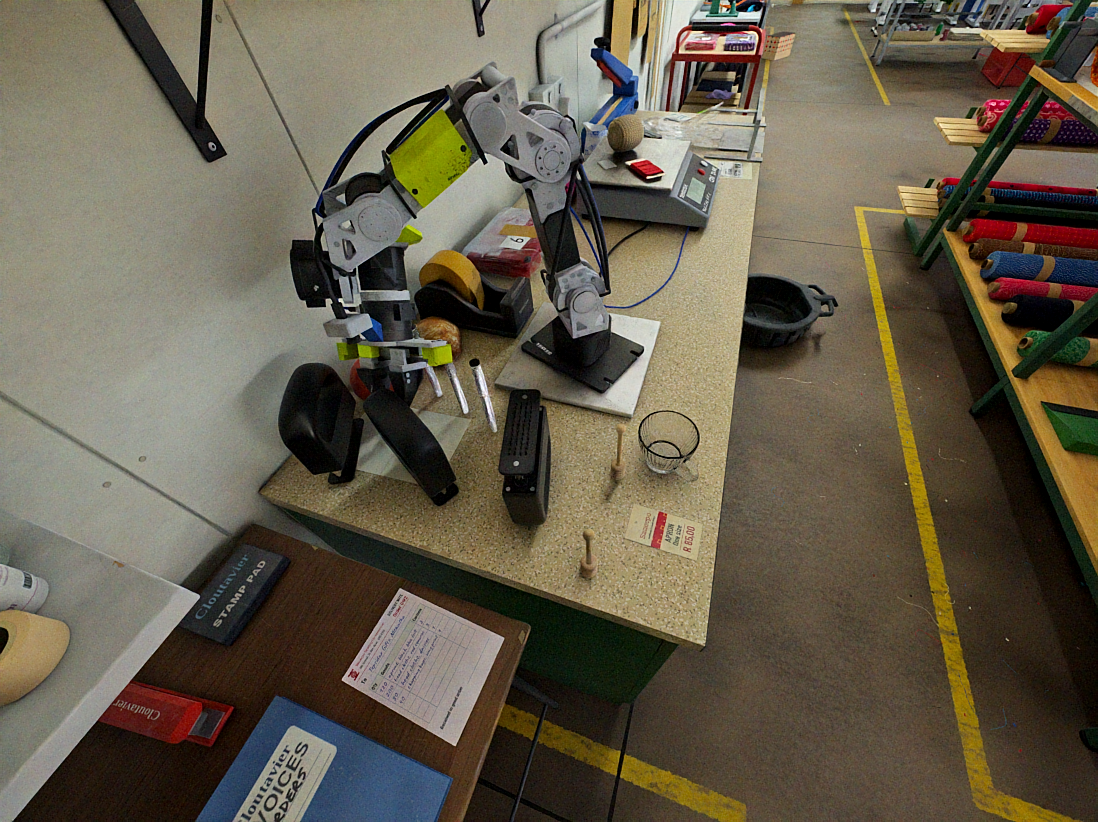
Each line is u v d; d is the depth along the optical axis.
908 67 5.034
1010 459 1.585
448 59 0.773
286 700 0.437
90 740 0.433
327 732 0.419
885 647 1.212
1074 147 1.975
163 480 0.478
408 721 0.431
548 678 1.200
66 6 0.336
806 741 1.086
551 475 0.588
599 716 1.138
